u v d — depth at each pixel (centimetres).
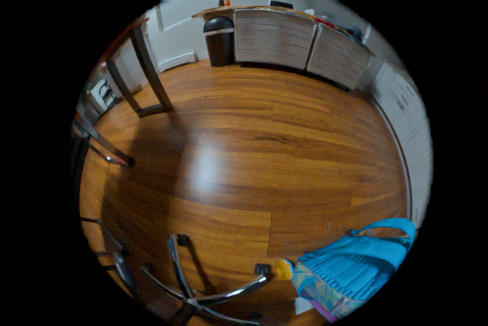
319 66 71.0
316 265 21.3
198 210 40.2
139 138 54.7
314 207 41.1
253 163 48.6
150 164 47.2
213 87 72.6
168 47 74.3
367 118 70.8
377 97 78.3
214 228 37.7
